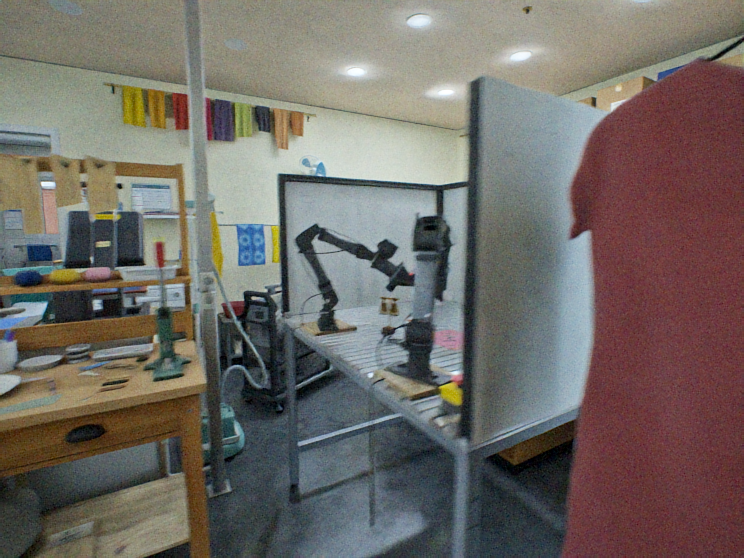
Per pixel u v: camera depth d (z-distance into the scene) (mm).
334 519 1671
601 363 577
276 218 4013
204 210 1684
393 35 2617
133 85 3270
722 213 438
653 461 536
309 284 1868
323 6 2271
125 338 1617
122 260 1756
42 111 2988
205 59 2963
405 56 2936
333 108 4184
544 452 2079
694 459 483
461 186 2015
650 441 538
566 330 826
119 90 3224
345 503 1770
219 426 1813
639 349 540
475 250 677
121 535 1333
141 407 1162
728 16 2357
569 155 771
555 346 813
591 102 3235
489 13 2349
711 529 473
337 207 1901
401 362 1073
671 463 515
